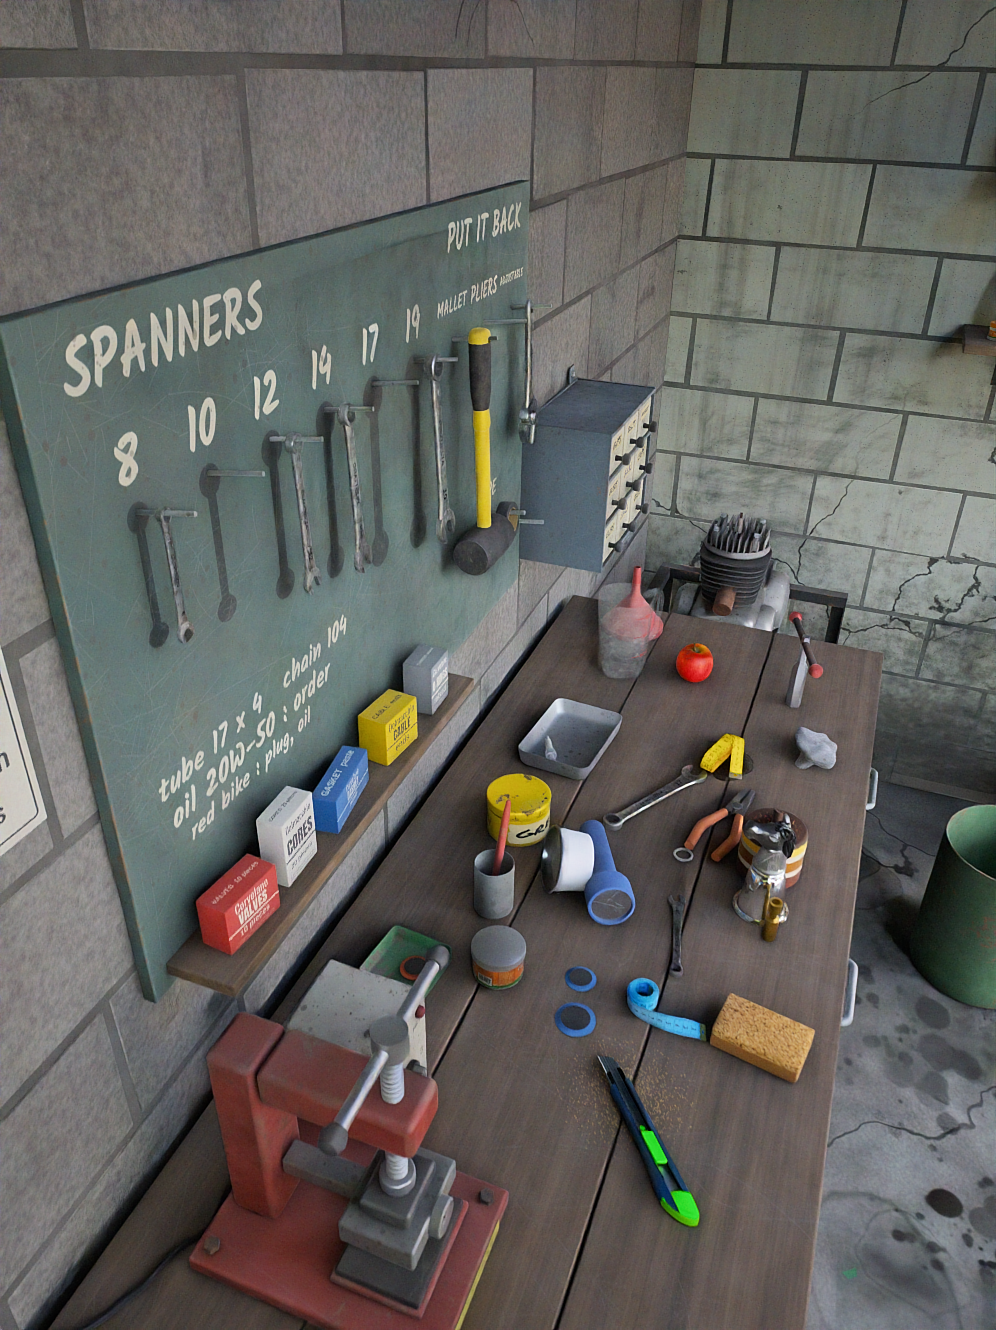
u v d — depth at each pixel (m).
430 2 1.084
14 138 0.630
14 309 0.655
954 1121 2.010
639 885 1.360
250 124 0.844
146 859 0.881
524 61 1.359
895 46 2.120
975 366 2.350
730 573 2.237
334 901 1.323
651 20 1.869
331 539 1.078
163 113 0.746
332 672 1.143
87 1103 0.902
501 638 1.768
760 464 2.646
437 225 1.165
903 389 2.431
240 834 1.024
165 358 0.773
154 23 0.719
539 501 1.683
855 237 2.313
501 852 1.292
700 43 2.243
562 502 1.668
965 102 2.120
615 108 1.769
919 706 2.804
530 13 1.340
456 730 1.642
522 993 1.200
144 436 0.769
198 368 0.813
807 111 2.230
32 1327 0.893
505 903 1.293
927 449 2.475
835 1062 1.124
